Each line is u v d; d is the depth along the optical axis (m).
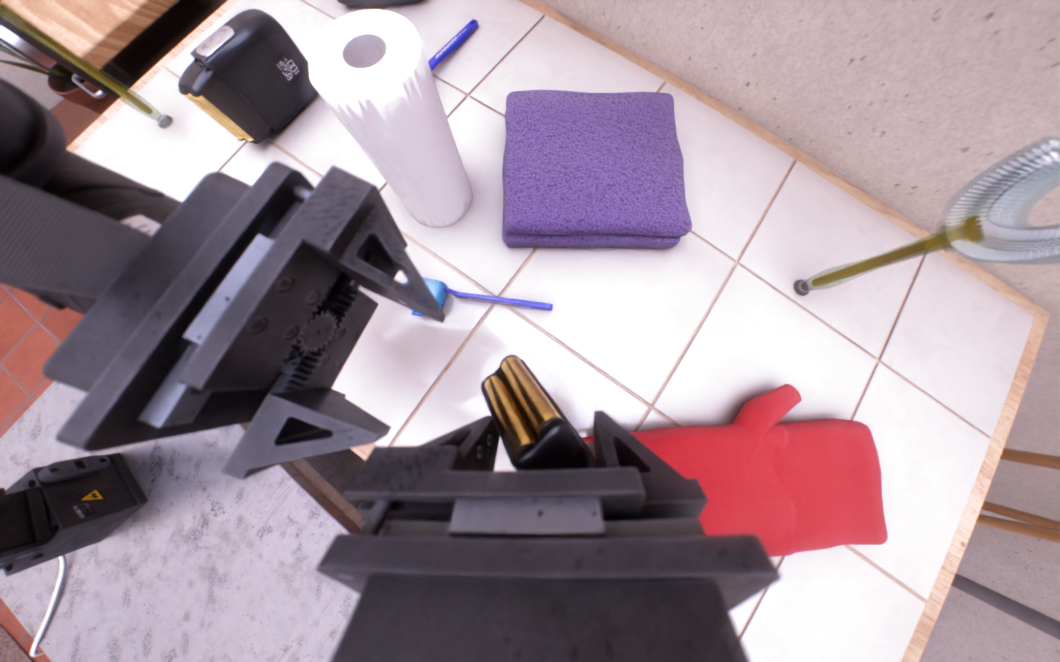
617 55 0.308
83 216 0.062
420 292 0.106
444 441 0.096
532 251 0.270
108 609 0.311
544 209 0.234
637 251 0.271
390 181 0.210
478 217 0.274
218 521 0.329
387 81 0.142
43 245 0.058
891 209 0.285
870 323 0.262
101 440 0.062
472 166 0.283
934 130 0.225
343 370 0.251
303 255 0.082
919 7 0.183
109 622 0.309
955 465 0.242
